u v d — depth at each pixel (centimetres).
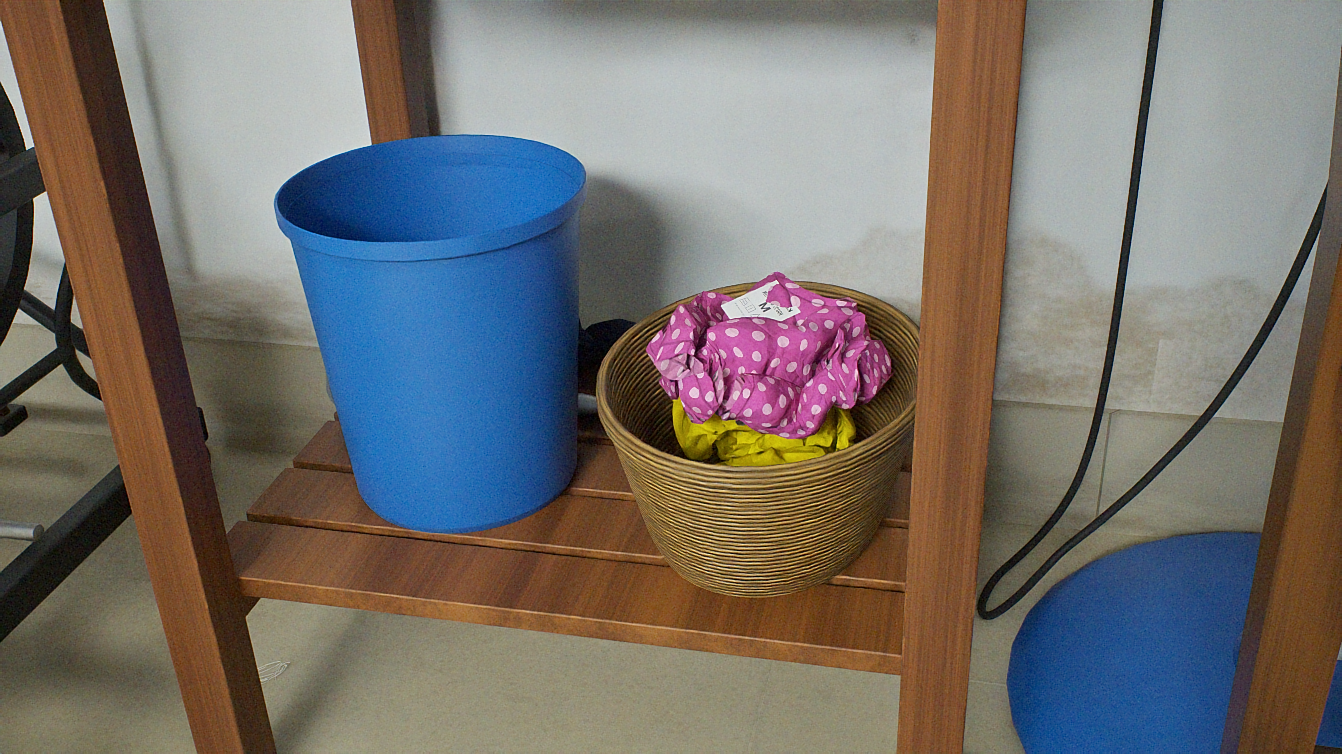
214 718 85.3
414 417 82.5
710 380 77.3
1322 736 84.3
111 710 97.6
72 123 67.0
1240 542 105.0
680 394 78.5
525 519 88.7
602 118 106.3
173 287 123.3
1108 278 103.1
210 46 111.0
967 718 93.8
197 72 112.4
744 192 106.5
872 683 97.3
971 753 90.9
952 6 54.9
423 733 94.4
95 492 111.2
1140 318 104.0
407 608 82.3
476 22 104.9
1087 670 92.4
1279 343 102.5
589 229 111.0
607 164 108.0
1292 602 60.2
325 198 88.8
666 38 102.1
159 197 119.1
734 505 74.1
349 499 91.5
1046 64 96.7
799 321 82.8
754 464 79.9
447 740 93.7
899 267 106.5
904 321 87.3
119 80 69.0
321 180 88.4
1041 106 98.2
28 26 65.0
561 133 107.6
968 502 65.6
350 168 90.1
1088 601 99.2
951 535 66.7
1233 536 106.0
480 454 84.3
